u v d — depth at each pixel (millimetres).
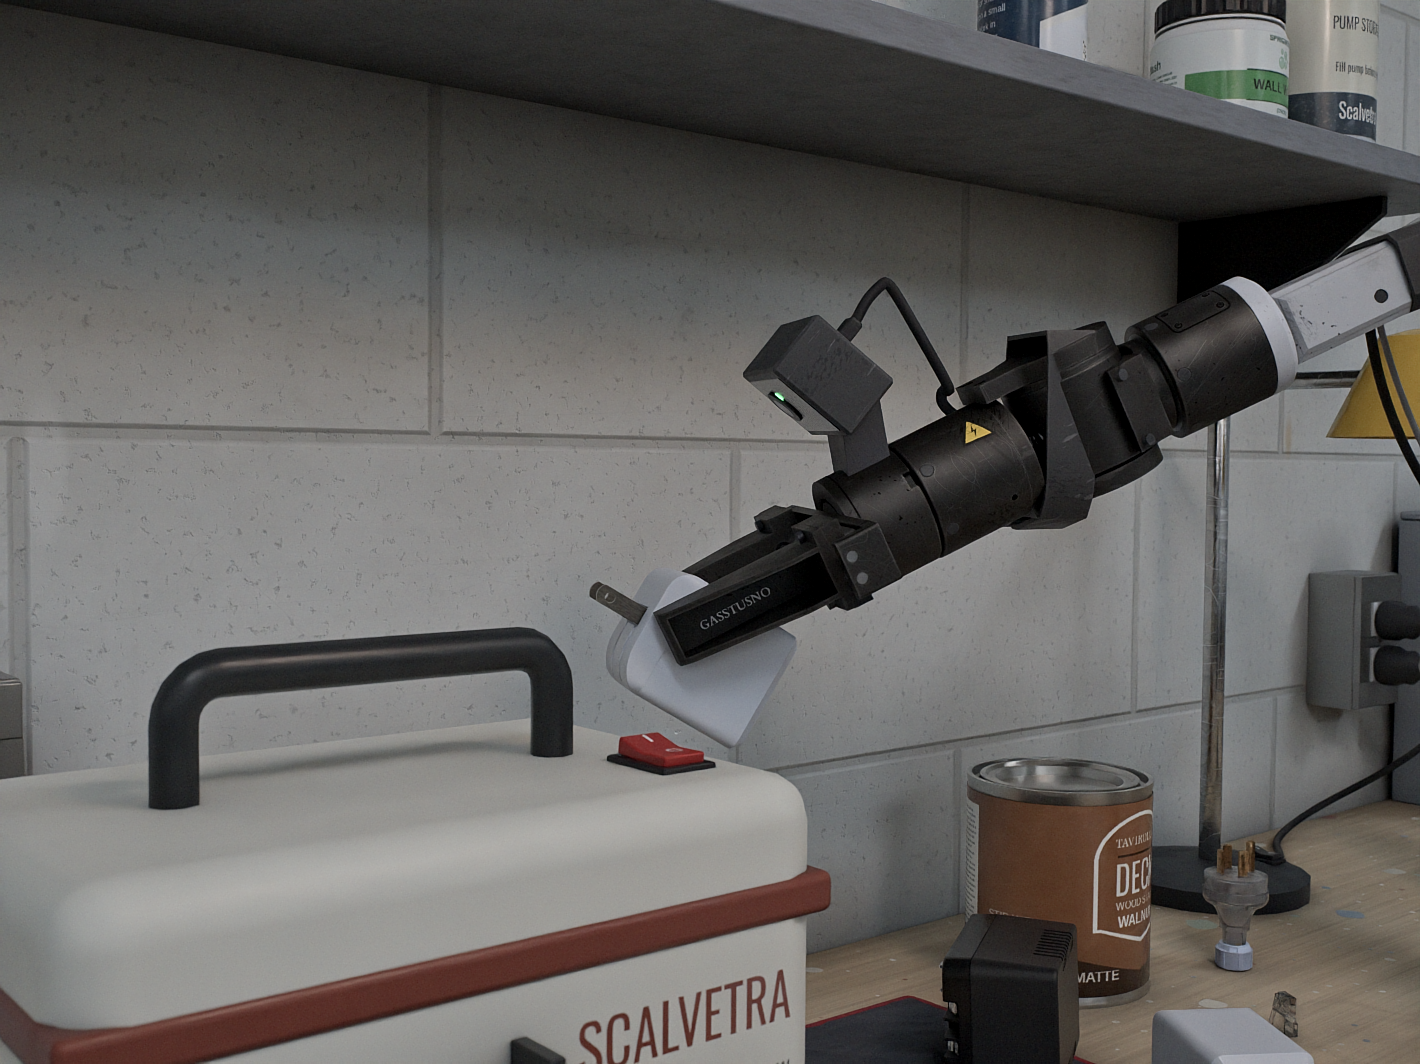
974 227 1045
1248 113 894
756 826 517
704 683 670
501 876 453
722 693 672
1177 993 896
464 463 799
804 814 536
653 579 692
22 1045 390
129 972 384
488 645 537
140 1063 384
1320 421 1343
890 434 1000
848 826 989
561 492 838
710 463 904
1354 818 1352
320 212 743
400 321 772
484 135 799
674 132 878
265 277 726
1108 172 994
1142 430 690
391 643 515
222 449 716
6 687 614
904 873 1025
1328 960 958
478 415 803
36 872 409
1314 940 999
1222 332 689
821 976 921
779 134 889
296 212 735
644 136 865
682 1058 499
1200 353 688
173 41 695
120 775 519
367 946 425
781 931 525
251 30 684
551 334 830
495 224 805
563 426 837
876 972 929
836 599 642
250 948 404
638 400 869
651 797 501
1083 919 866
